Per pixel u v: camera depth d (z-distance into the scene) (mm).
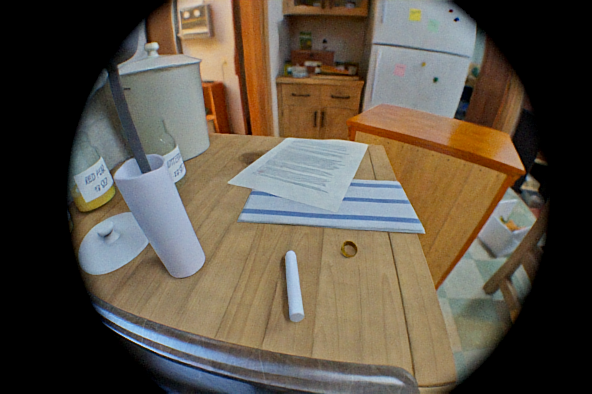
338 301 212
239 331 184
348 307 206
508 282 971
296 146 520
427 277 234
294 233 286
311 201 339
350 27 1802
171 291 211
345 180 394
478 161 624
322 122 1745
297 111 1757
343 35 1851
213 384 182
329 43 1908
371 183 389
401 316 198
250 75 1354
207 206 327
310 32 1729
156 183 162
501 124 2112
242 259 250
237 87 2261
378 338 182
